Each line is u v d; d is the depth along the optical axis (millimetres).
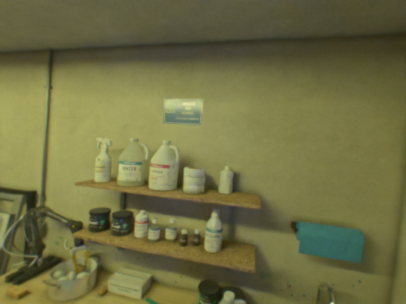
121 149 1369
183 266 1288
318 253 1003
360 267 1070
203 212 1252
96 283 1286
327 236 992
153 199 1324
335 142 1085
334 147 1087
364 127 1054
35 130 1526
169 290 1268
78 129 1442
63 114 1467
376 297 1057
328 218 1099
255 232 1186
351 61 1062
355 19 925
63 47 1420
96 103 1405
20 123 1556
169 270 1309
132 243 1101
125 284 1199
